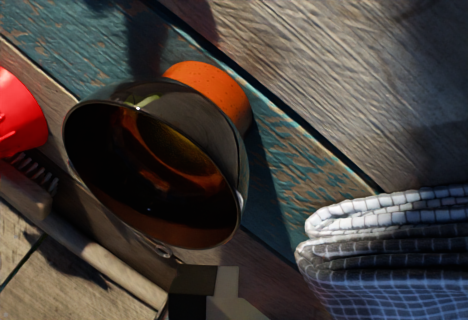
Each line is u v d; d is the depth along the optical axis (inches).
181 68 11.02
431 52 8.32
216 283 3.35
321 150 11.55
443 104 9.00
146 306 24.17
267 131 11.91
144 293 22.59
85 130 10.86
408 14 8.00
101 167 11.79
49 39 13.05
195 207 12.16
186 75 10.68
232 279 3.43
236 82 11.17
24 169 19.59
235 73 11.10
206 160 11.53
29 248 22.11
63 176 19.27
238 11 9.67
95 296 22.85
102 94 8.67
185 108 8.51
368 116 10.16
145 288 22.67
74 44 12.72
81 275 23.01
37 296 21.09
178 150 11.74
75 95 14.82
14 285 20.69
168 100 8.49
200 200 12.16
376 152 10.80
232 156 8.83
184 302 3.18
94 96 8.73
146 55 11.81
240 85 11.18
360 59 9.20
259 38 9.96
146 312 23.98
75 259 23.27
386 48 8.74
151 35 11.23
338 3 8.51
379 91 9.55
